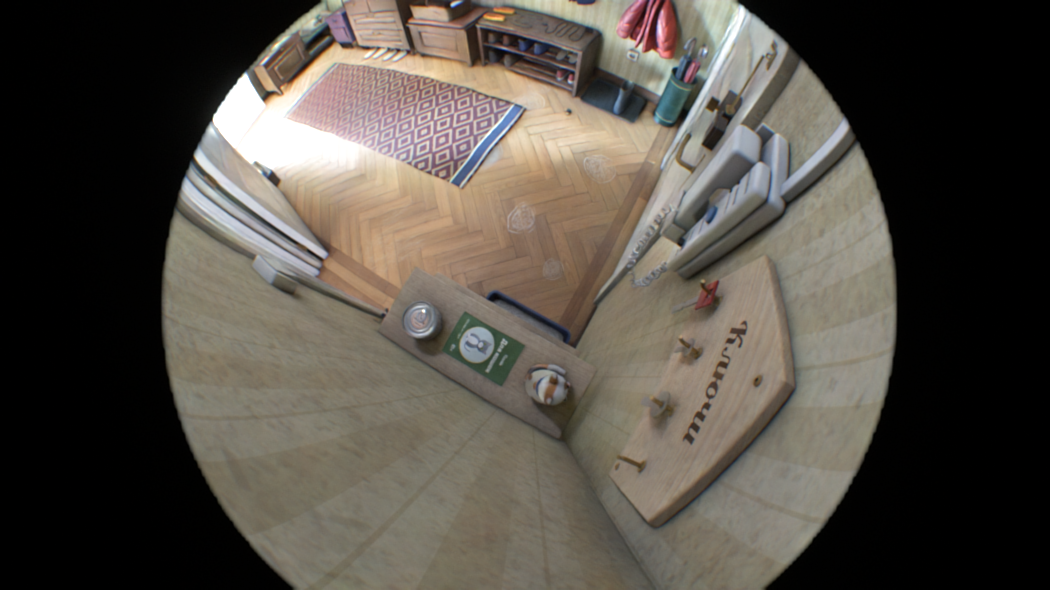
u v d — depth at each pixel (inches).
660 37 52.71
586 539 7.84
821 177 7.04
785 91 11.03
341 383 9.67
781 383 5.73
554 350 26.95
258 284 12.95
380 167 76.72
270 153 79.46
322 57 89.50
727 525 5.22
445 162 76.42
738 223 11.66
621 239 73.05
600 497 13.09
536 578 4.82
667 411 10.87
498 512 7.27
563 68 79.80
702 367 10.06
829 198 6.41
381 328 27.19
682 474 7.59
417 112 80.00
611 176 76.14
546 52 73.07
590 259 72.11
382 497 5.12
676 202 17.81
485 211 74.13
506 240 72.82
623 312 34.30
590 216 74.03
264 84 76.27
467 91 81.20
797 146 9.25
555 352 26.92
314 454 4.93
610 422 18.43
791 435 5.04
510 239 72.87
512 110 79.62
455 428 13.04
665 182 58.78
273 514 2.62
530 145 77.66
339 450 5.75
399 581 3.08
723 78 38.59
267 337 8.36
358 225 73.66
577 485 13.85
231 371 4.93
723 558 4.48
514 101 80.64
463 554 4.68
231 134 73.90
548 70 80.27
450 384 23.71
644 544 7.70
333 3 67.35
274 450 4.04
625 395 18.64
